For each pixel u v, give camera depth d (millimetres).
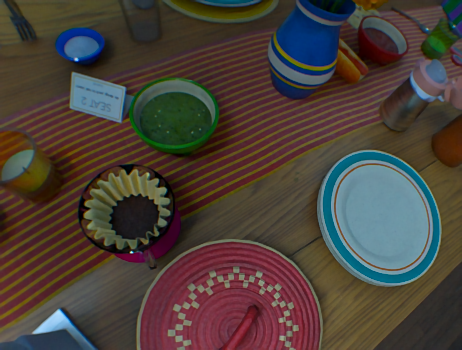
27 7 374
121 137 387
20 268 310
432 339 1386
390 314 476
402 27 669
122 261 360
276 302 310
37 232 326
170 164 404
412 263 474
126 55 415
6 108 337
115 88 363
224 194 422
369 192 490
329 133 509
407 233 500
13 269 307
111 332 338
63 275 328
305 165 481
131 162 386
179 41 452
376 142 545
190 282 290
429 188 566
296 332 313
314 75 423
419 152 579
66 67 377
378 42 563
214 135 436
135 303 355
